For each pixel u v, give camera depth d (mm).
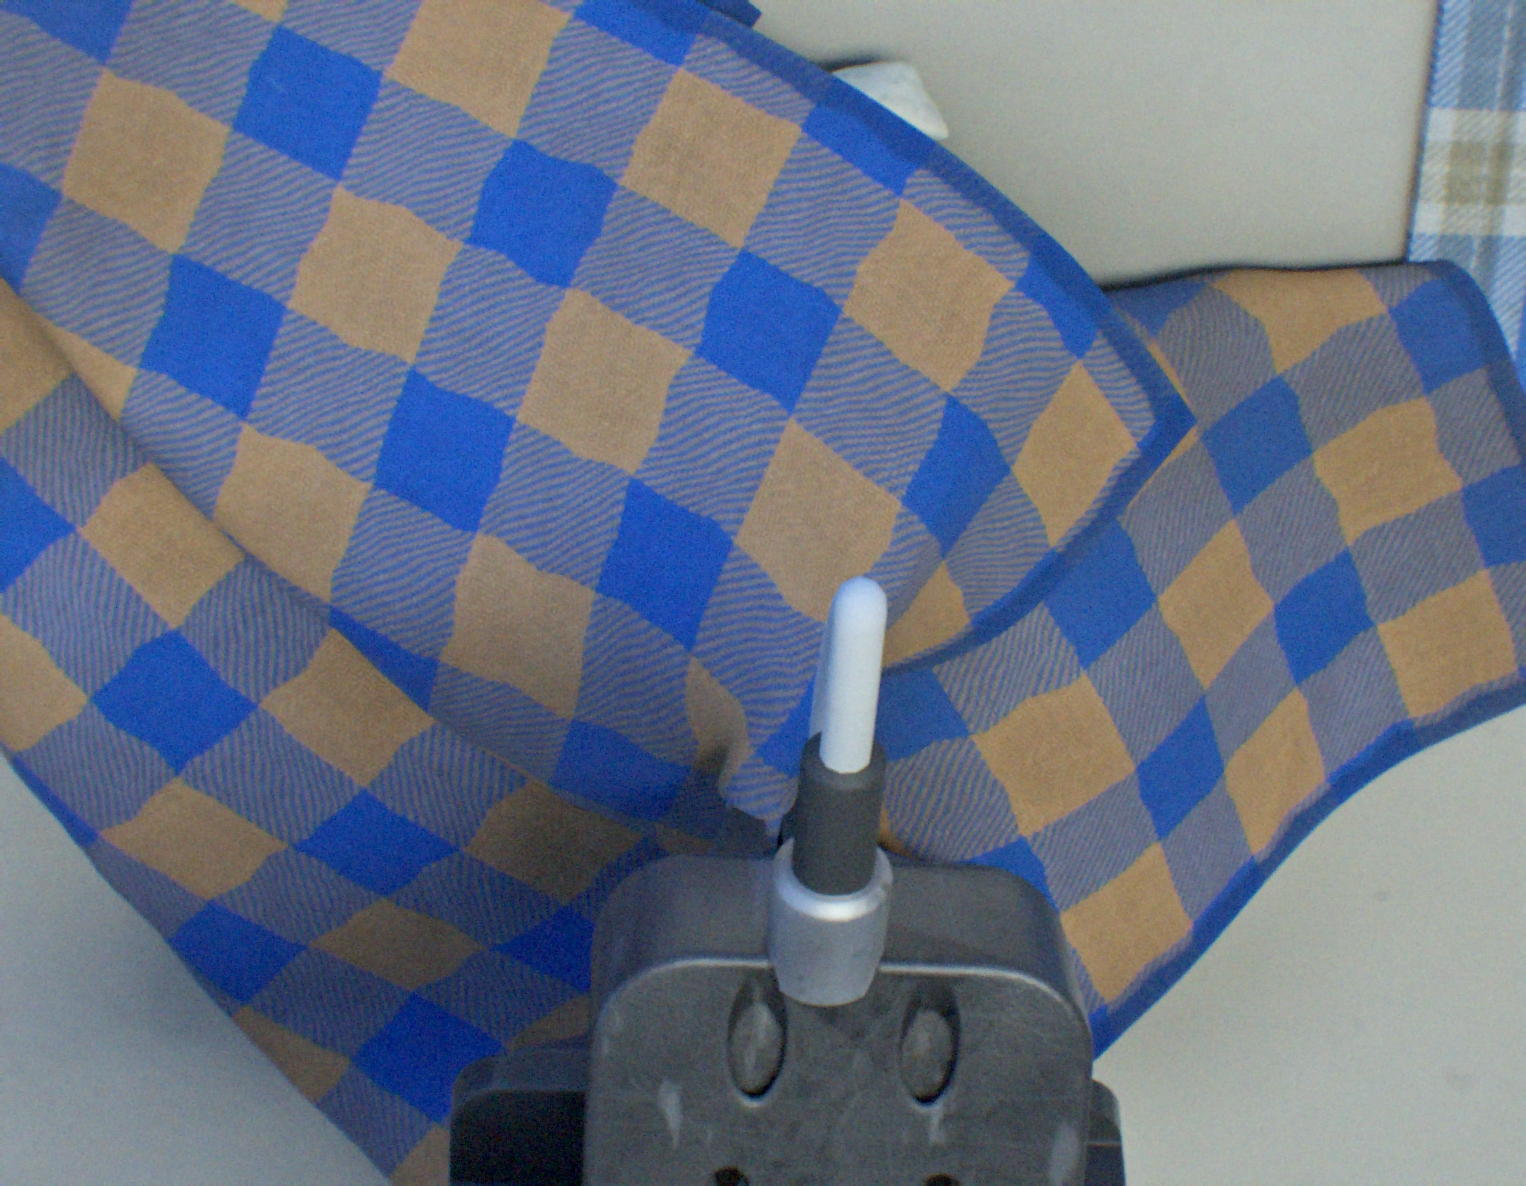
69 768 552
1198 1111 627
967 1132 369
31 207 505
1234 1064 624
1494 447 578
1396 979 621
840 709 339
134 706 545
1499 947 620
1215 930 588
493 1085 444
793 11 547
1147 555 556
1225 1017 621
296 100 524
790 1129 368
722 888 377
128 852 560
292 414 520
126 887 568
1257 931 615
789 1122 368
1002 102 555
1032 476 534
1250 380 558
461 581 522
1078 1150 369
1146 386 545
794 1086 367
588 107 528
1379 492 578
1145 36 553
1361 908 615
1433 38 557
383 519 521
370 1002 583
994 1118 368
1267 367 559
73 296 509
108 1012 600
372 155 526
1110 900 571
